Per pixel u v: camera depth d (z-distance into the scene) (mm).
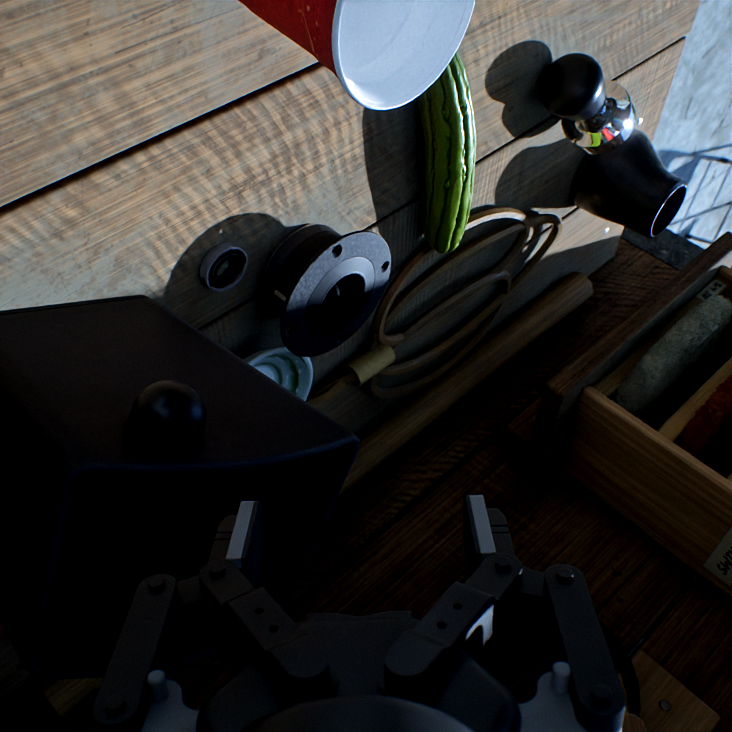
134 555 362
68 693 591
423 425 766
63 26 332
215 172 438
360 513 746
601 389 701
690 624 680
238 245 485
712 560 680
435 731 171
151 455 324
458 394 787
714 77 3214
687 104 3177
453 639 218
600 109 623
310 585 701
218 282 482
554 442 725
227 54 399
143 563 367
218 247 470
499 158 647
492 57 559
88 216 396
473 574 250
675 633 675
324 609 685
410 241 624
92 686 603
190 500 475
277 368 577
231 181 451
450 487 766
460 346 806
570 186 773
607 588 701
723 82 3316
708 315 732
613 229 922
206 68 395
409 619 235
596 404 682
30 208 370
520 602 251
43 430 325
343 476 400
